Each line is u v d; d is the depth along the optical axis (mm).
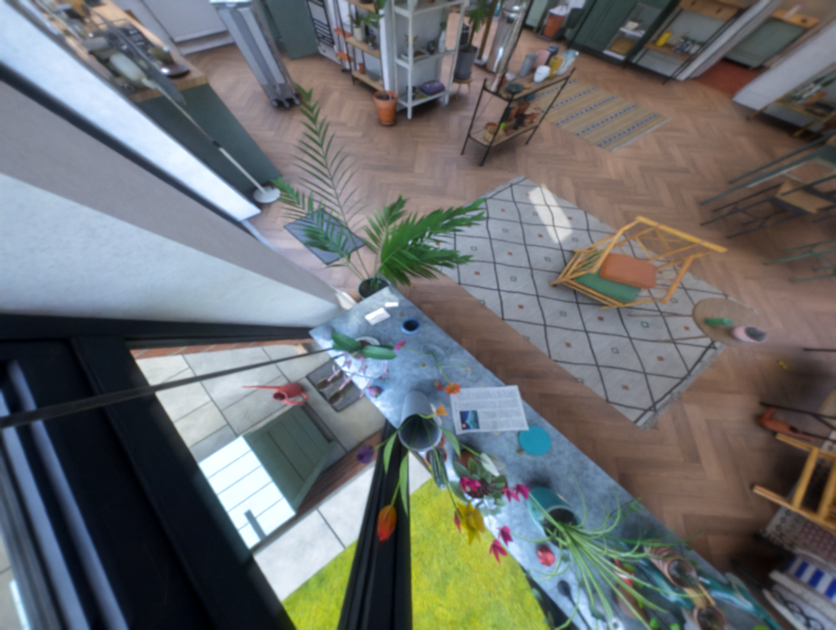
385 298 859
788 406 1512
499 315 1723
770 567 1207
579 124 2639
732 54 3174
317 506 944
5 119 204
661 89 2957
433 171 2312
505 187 2235
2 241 179
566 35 3463
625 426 1452
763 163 2435
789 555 1135
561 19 1450
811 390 1553
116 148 1148
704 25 2649
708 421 1470
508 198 2180
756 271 1913
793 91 2575
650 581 517
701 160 2439
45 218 182
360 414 1456
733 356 1635
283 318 681
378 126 2577
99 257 231
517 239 1996
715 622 462
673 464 1377
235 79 2896
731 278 1883
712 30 2638
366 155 2389
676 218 2122
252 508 853
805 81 2329
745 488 1337
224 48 3189
